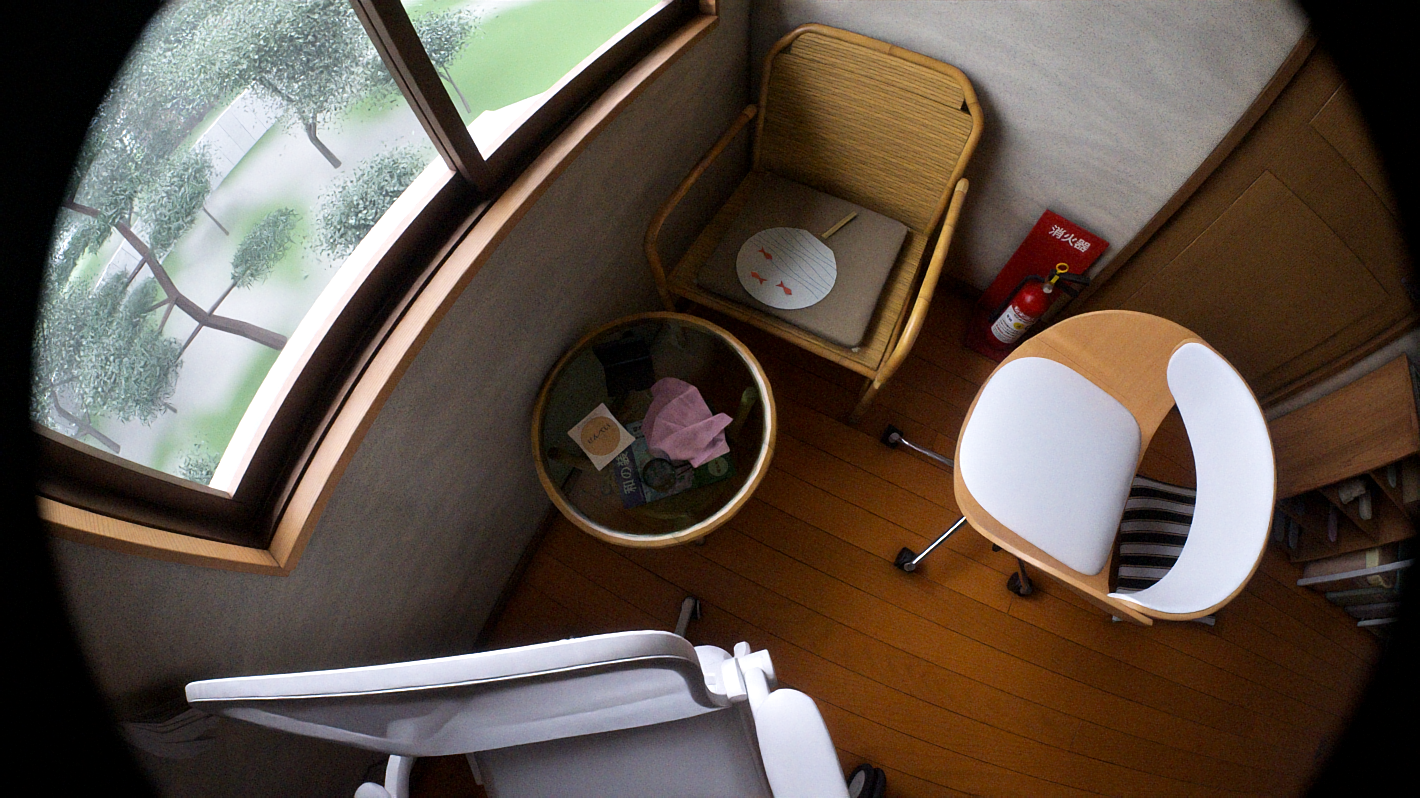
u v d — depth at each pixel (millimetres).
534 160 684
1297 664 970
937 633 1170
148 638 276
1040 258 1181
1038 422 859
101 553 219
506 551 1116
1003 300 1405
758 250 1115
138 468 303
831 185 1203
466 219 639
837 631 1185
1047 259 1169
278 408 487
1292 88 419
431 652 931
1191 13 463
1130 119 732
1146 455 1313
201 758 338
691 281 1138
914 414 1387
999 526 803
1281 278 740
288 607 505
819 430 1377
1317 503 962
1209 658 1053
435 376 668
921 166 1047
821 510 1298
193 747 295
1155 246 955
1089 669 1096
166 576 305
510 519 1075
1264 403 1039
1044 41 706
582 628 1199
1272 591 1096
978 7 719
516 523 1111
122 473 277
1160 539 1102
